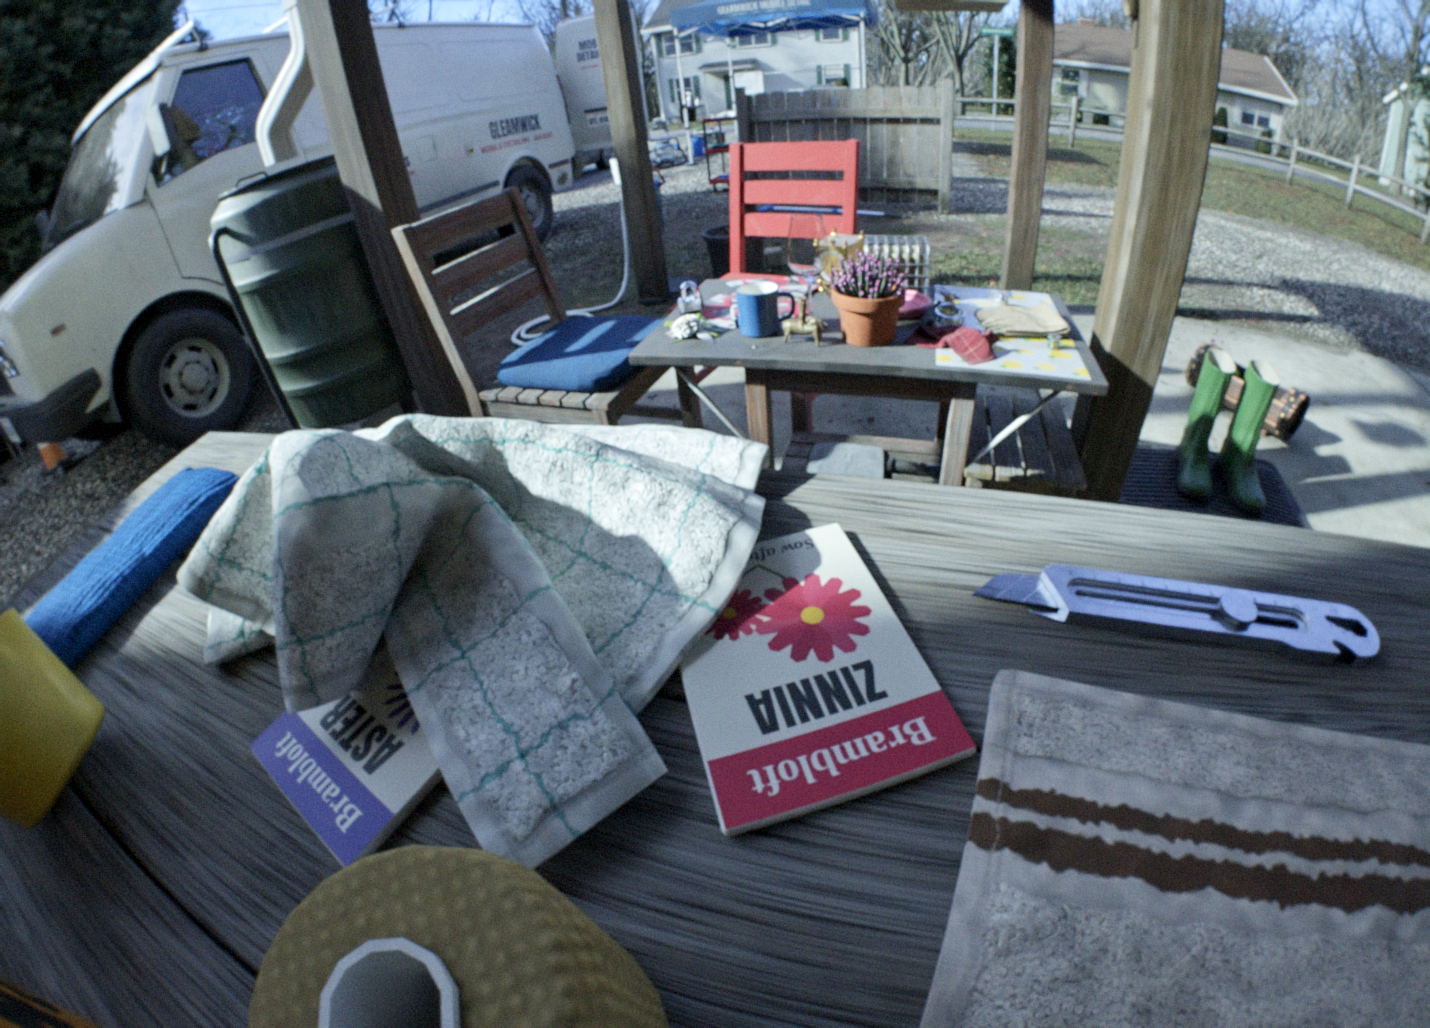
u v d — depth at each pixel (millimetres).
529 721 168
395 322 1614
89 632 228
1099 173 7419
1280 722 150
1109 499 1332
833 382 1112
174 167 2904
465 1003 69
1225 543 222
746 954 131
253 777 176
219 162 2198
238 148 2278
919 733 171
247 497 209
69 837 146
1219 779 141
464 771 159
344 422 1728
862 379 1090
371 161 1290
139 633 240
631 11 4530
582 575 242
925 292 1246
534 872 96
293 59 1137
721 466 282
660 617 214
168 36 3574
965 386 1024
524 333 3021
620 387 1360
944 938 127
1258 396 1360
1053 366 968
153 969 115
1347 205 7570
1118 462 1265
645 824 162
